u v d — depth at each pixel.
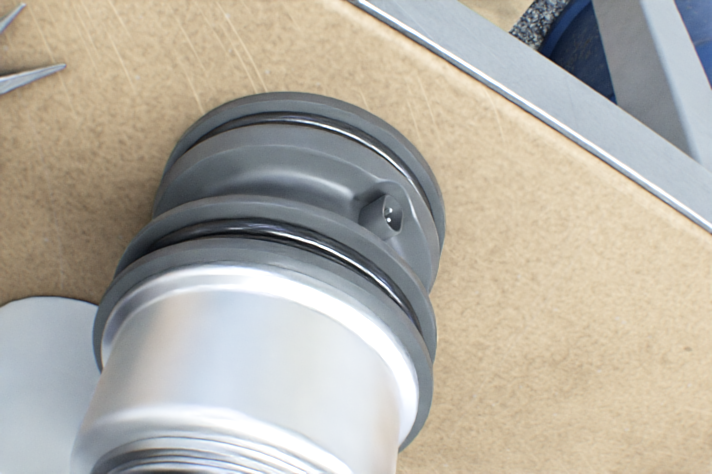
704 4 0.925
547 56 1.168
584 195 0.266
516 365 0.315
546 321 0.300
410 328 0.211
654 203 0.266
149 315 0.202
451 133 0.257
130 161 0.276
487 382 0.322
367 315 0.205
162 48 0.249
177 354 0.185
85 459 0.186
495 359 0.314
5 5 0.244
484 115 0.252
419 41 0.242
